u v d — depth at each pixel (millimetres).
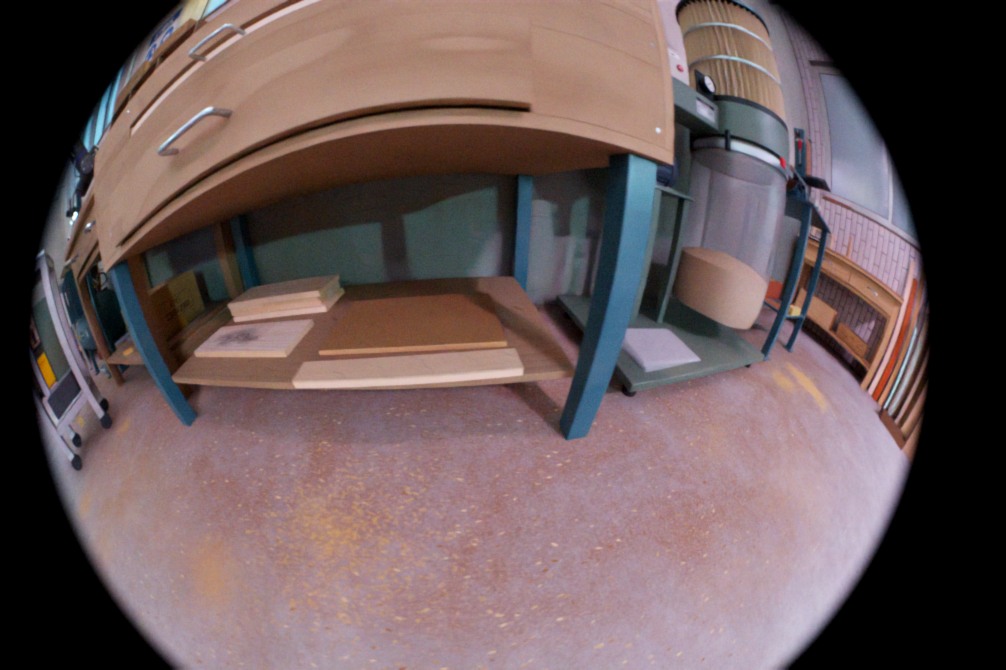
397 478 421
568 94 179
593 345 385
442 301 682
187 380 372
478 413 571
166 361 403
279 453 424
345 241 843
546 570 277
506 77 157
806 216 349
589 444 485
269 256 809
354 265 896
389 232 852
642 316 843
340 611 192
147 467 224
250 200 400
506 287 810
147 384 478
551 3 104
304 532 294
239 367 429
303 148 180
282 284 705
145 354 265
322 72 125
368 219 815
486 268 966
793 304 1045
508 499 392
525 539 326
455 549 313
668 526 297
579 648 154
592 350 389
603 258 334
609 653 134
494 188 809
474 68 150
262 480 357
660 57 131
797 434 342
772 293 761
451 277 971
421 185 778
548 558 294
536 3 106
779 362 667
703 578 185
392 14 106
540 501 385
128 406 336
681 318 844
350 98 150
